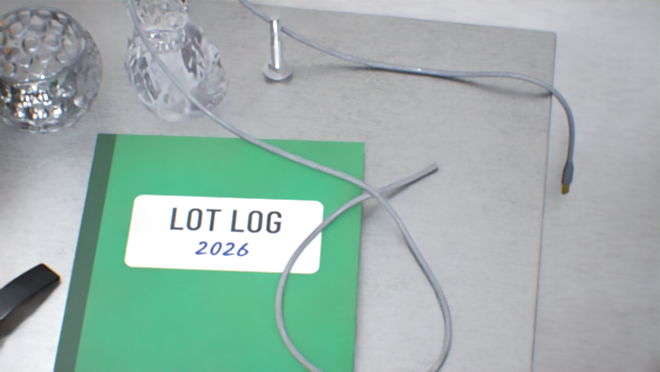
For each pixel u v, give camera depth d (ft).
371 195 3.848
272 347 3.585
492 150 3.992
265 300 3.664
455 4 4.229
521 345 3.632
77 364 3.564
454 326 3.667
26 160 3.993
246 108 4.091
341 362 3.557
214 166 3.914
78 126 4.061
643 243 4.962
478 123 4.048
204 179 3.889
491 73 4.103
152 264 3.732
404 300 3.714
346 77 4.153
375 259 3.788
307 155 3.932
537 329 5.446
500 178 3.936
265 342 3.593
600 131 4.560
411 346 3.635
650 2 4.118
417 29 4.257
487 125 4.043
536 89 4.117
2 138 4.039
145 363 3.563
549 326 5.420
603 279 5.150
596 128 4.552
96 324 3.630
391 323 3.674
